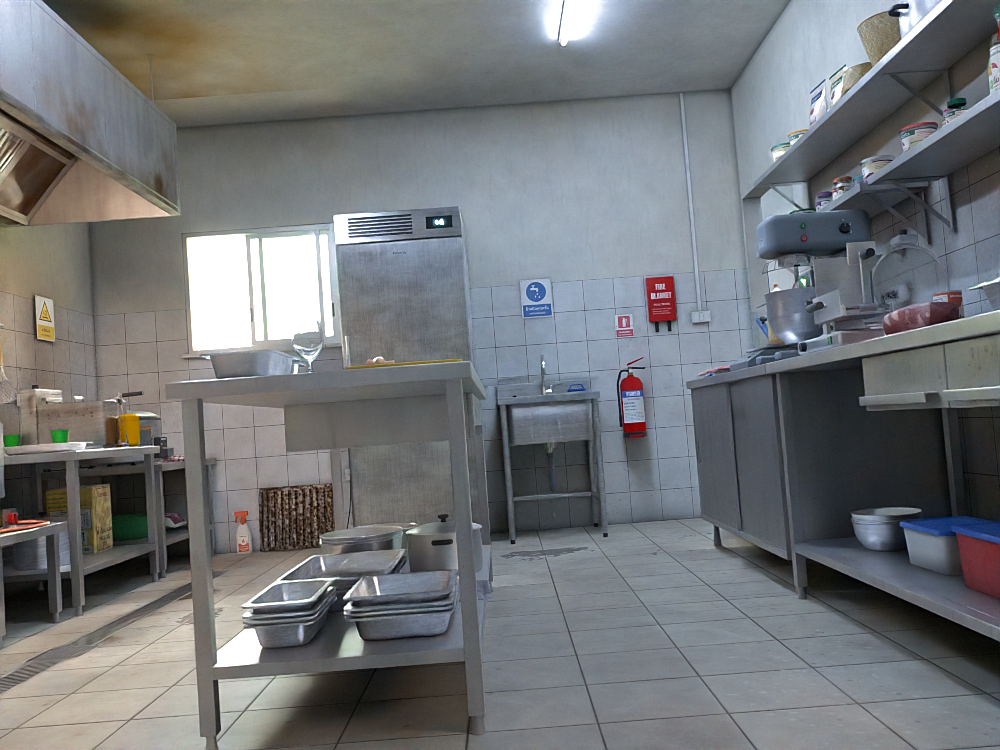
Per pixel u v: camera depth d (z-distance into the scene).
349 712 2.249
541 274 5.814
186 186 5.833
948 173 3.151
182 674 2.749
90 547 4.443
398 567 2.785
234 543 5.717
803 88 4.561
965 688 2.088
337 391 2.189
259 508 5.680
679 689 2.238
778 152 4.421
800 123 4.640
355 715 2.222
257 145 5.849
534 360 5.786
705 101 5.877
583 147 5.858
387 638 2.138
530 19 4.647
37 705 2.523
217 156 5.844
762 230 3.560
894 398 2.192
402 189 5.838
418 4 4.393
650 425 5.768
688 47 5.155
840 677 2.240
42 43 3.393
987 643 2.443
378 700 2.333
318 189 5.836
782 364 3.056
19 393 4.827
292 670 2.009
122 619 3.726
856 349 2.417
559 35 4.848
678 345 5.795
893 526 2.815
